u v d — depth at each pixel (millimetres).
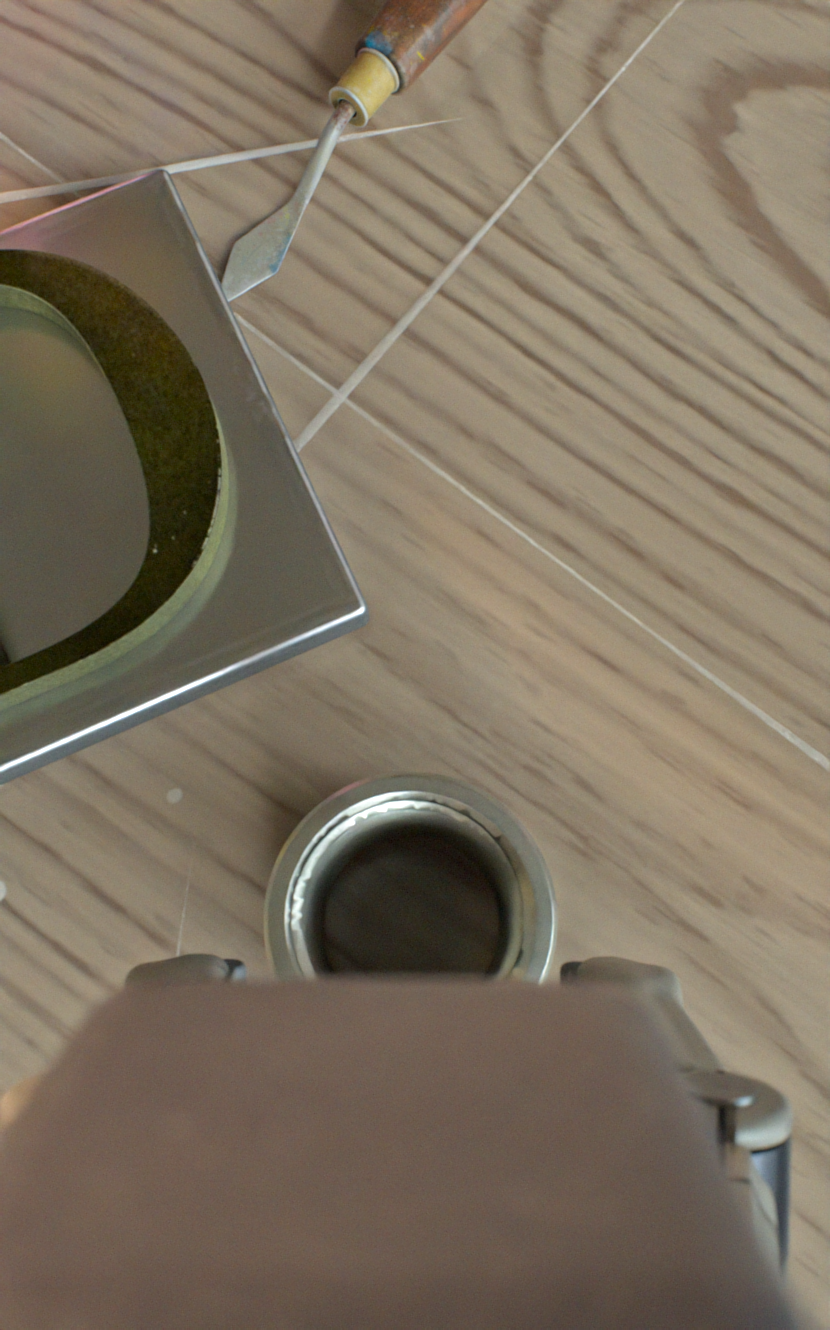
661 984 141
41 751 214
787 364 237
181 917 216
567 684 225
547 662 226
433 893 217
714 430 234
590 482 232
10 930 216
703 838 219
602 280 240
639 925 216
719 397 236
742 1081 113
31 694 213
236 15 251
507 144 246
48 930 216
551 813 220
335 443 233
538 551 229
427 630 227
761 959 215
